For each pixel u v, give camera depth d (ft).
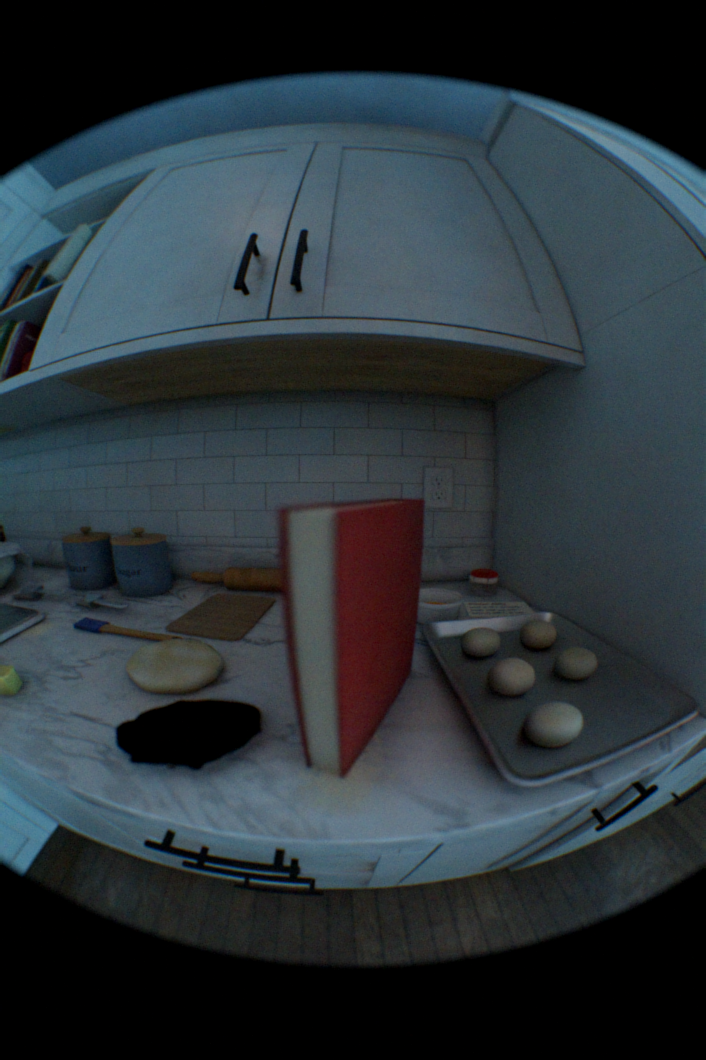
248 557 2.315
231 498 2.282
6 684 0.528
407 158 0.848
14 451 2.072
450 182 0.929
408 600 0.911
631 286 0.669
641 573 0.961
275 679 1.042
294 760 0.612
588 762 0.447
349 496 2.322
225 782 0.488
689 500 0.733
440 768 0.574
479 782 0.498
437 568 2.394
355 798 0.474
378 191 0.953
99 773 0.386
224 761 0.570
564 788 0.403
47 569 2.117
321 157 0.809
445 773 0.551
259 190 0.905
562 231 0.823
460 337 1.135
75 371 1.089
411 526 0.865
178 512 2.275
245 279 1.035
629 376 0.917
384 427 2.261
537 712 0.662
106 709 0.670
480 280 1.103
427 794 0.478
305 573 0.500
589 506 1.319
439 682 1.028
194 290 1.049
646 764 0.375
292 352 1.468
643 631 0.889
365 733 0.662
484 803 0.418
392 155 0.836
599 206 0.472
